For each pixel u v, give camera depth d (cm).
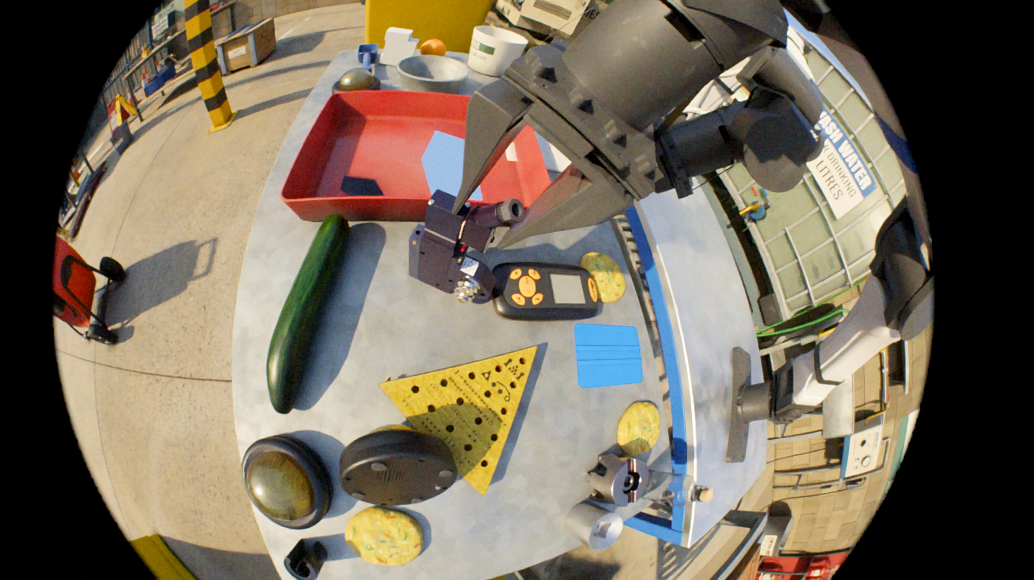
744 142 10.7
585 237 35.7
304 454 15.9
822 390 13.3
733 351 33.4
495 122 9.9
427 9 63.3
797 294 64.0
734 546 77.5
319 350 21.4
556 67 8.2
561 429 25.1
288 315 18.1
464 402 21.9
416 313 25.5
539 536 19.9
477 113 9.8
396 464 14.3
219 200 75.9
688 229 41.1
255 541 37.7
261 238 22.8
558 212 12.5
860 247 29.6
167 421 39.1
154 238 55.7
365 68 34.7
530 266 27.8
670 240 37.3
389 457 13.8
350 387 21.2
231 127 89.1
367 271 25.5
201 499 34.1
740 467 26.0
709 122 15.6
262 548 37.5
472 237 17.8
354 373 21.7
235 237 74.6
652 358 31.7
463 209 16.6
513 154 36.7
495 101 9.2
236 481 45.7
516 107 9.7
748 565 17.6
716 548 75.9
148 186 56.7
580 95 8.2
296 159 22.2
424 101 32.7
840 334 10.6
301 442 17.3
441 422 20.7
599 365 28.9
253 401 17.3
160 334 48.6
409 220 28.9
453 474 17.0
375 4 54.6
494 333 27.0
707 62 5.4
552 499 21.9
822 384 13.0
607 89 8.4
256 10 133.1
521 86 8.7
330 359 21.5
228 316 65.1
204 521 29.7
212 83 58.0
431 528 18.1
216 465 44.3
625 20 5.8
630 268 118.3
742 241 172.3
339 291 23.9
